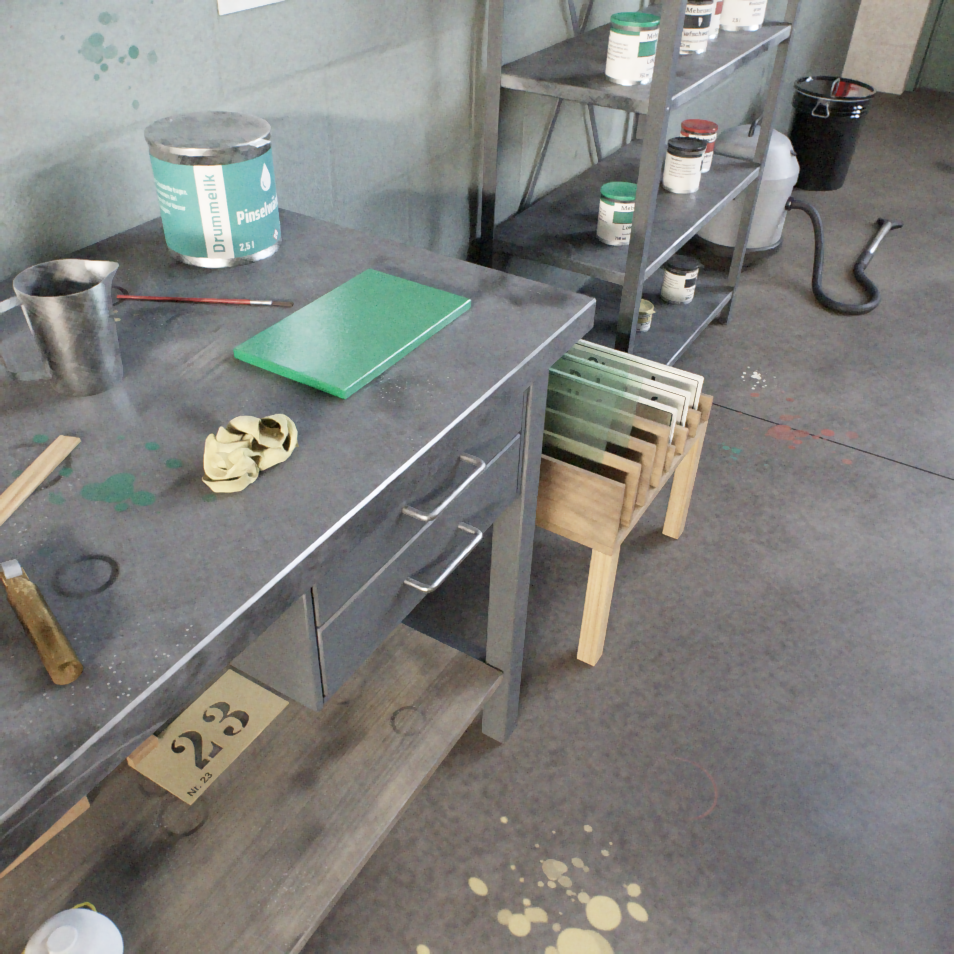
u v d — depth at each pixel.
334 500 0.848
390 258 1.272
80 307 0.913
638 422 1.733
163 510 0.830
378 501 0.870
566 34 2.315
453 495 1.032
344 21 1.599
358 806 1.356
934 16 5.149
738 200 3.204
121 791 1.365
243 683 1.527
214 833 1.316
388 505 0.890
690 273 2.805
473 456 1.091
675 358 2.618
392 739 1.451
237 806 1.350
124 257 1.248
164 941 1.194
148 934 1.201
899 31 5.177
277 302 1.147
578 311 1.163
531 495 1.354
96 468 0.876
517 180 2.353
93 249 1.265
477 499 1.187
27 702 0.657
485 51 2.019
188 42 1.332
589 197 2.470
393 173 1.876
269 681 1.029
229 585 0.756
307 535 0.809
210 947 1.190
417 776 1.399
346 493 0.857
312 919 1.222
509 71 2.011
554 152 2.483
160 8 1.272
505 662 1.555
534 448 1.298
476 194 2.197
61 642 0.676
